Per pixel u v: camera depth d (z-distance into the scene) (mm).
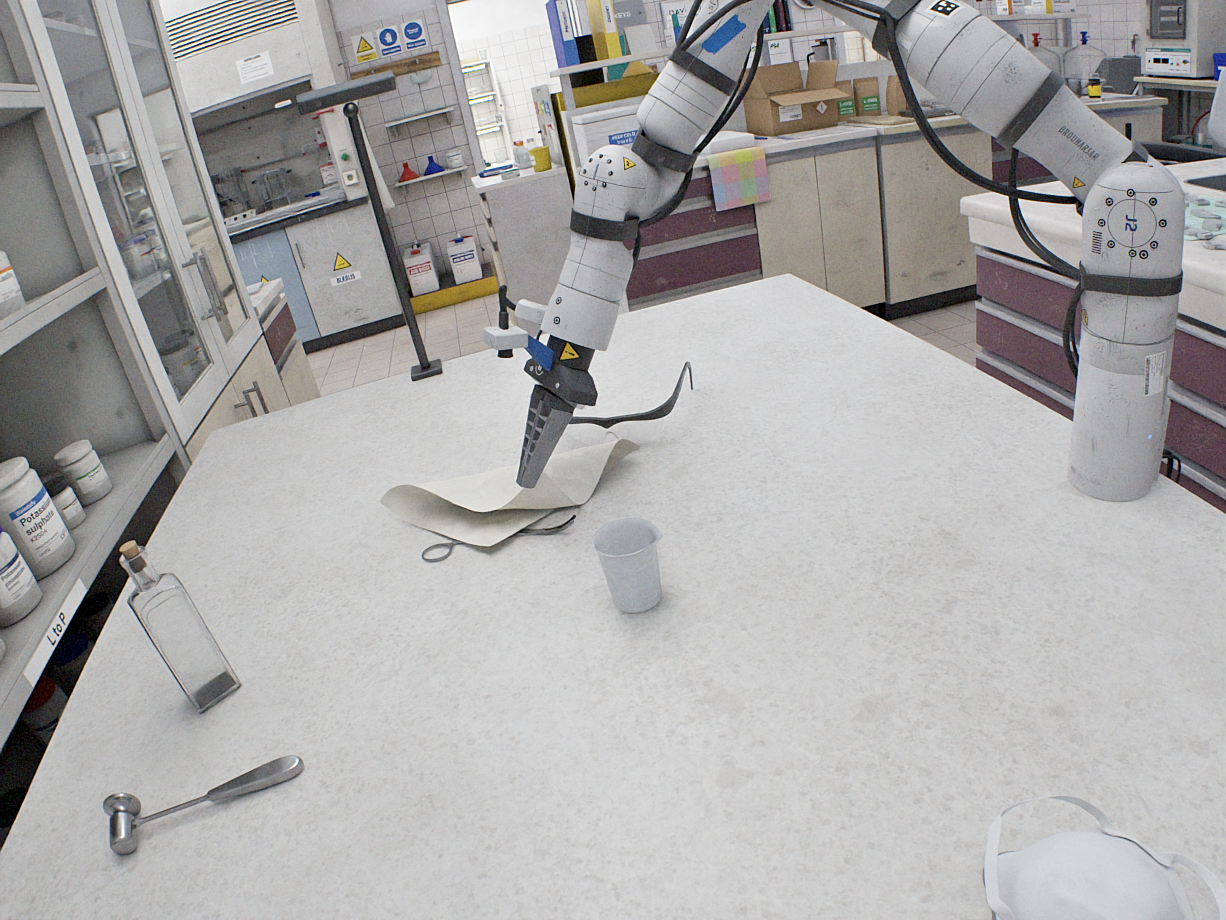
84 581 885
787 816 477
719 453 928
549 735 581
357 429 1226
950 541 694
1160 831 392
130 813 536
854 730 529
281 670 706
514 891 461
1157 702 477
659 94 700
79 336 1188
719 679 602
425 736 601
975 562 660
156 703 686
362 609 775
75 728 665
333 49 4291
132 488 1090
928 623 607
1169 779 421
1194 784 411
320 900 470
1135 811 410
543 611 721
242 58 3850
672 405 979
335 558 877
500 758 568
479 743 585
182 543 987
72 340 1187
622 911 437
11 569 785
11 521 838
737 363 1165
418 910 456
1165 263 558
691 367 1184
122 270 1203
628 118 2972
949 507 741
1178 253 550
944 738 503
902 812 460
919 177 3064
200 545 971
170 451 1266
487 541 831
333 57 4213
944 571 659
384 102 4891
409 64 4761
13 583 786
